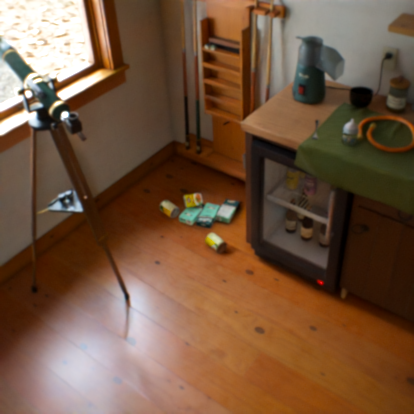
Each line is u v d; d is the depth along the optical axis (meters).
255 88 3.038
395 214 2.147
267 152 2.393
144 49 3.180
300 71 2.433
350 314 2.596
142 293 2.758
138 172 3.516
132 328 2.578
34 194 2.425
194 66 3.247
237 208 3.273
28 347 2.503
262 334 2.523
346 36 2.514
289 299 2.690
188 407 2.232
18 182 2.722
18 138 2.608
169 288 2.779
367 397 2.234
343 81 2.654
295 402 2.231
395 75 2.462
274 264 2.849
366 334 2.496
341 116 2.400
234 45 2.886
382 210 2.178
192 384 2.320
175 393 2.287
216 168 3.401
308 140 2.250
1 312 2.680
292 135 2.290
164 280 2.826
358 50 2.513
